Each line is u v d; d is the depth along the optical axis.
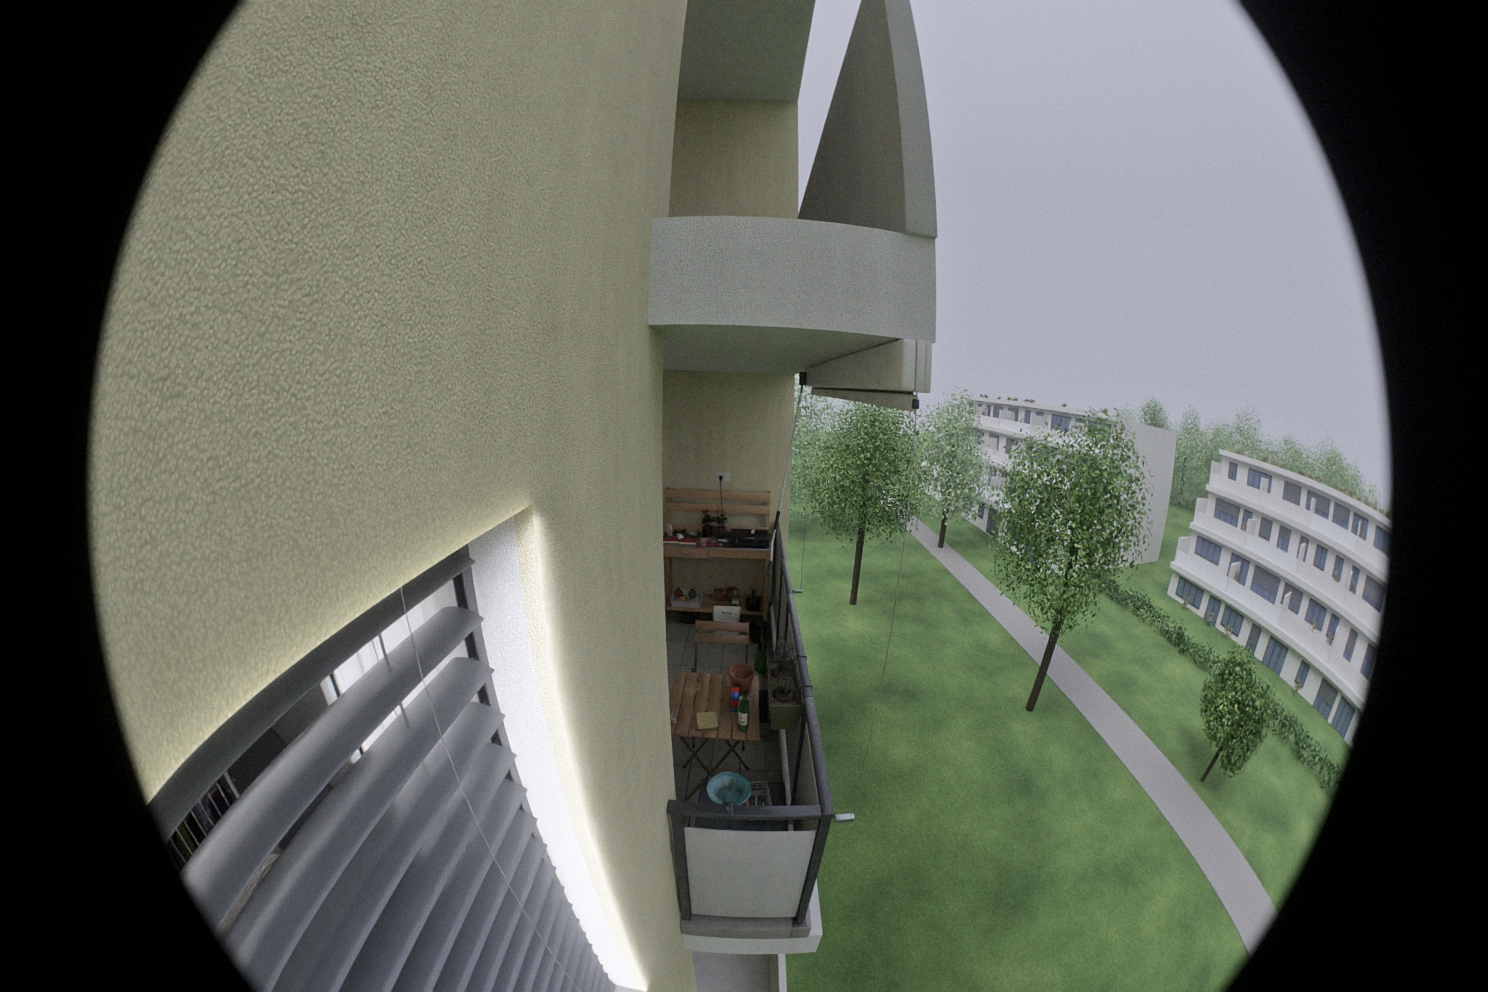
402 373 0.235
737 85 3.530
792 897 1.435
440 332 0.275
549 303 0.473
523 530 0.474
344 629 0.252
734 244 0.949
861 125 1.195
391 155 0.169
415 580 0.368
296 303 0.124
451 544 0.309
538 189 0.395
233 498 0.091
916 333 0.975
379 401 0.213
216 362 0.070
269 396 0.114
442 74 0.184
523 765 0.553
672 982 1.155
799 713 2.183
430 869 0.284
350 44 0.082
